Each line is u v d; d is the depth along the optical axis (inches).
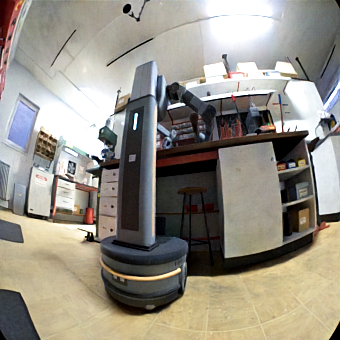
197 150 42.55
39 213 65.61
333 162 20.56
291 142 32.96
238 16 49.89
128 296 16.82
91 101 118.74
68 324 8.24
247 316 11.94
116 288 17.77
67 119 116.14
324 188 27.45
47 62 62.29
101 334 9.69
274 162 32.21
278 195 29.57
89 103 121.59
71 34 52.12
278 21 39.25
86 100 112.58
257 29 53.19
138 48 78.34
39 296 8.94
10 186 46.16
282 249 26.48
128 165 27.97
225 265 33.31
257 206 31.85
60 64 70.62
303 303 5.96
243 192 34.57
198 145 41.30
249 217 32.12
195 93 72.53
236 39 65.80
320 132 38.65
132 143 29.09
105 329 10.95
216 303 18.28
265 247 27.70
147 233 23.50
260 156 34.63
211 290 23.26
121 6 49.78
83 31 56.14
